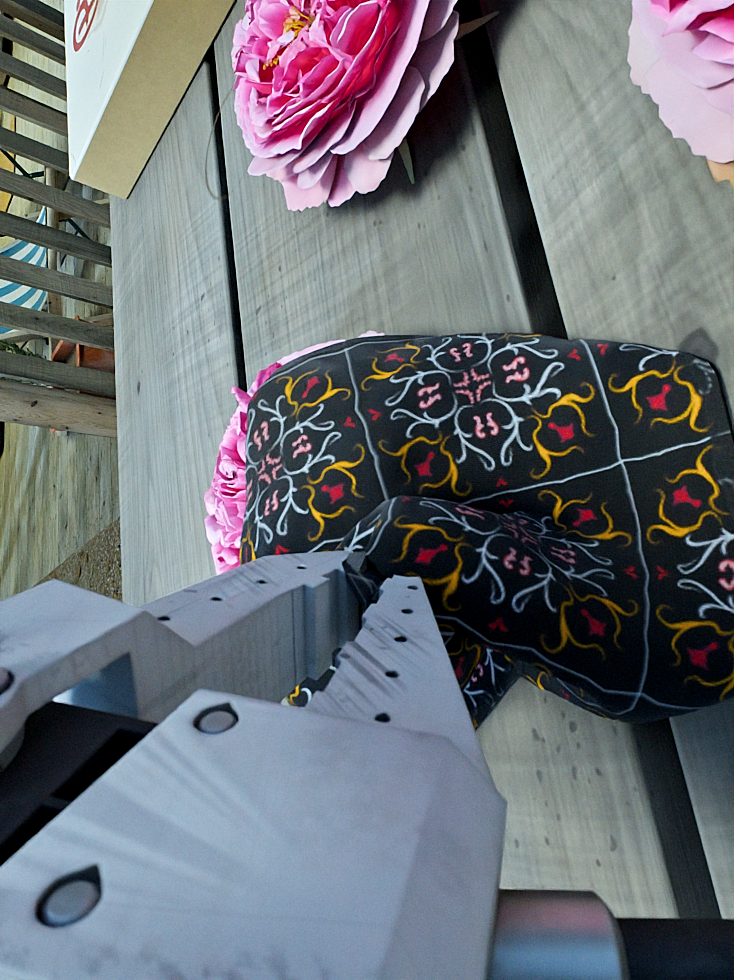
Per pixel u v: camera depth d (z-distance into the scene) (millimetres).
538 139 169
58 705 72
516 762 157
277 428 160
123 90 344
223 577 113
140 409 364
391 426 148
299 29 193
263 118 191
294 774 57
